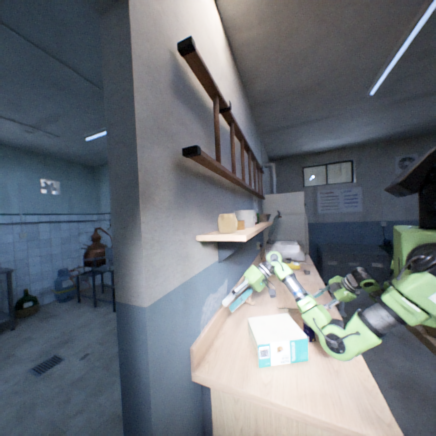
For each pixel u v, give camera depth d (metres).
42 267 2.976
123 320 0.468
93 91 1.651
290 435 0.503
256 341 0.621
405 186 0.506
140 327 0.444
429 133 2.959
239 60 1.398
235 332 0.798
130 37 0.425
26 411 1.270
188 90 0.675
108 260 2.677
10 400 1.356
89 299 3.090
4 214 2.598
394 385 1.329
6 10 1.003
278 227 2.434
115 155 0.459
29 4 0.981
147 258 0.445
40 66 1.366
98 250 2.950
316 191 3.670
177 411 0.534
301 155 3.760
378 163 3.256
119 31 0.439
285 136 2.808
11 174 2.686
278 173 3.956
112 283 2.588
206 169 0.801
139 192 0.430
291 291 0.613
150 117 0.476
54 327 2.296
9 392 1.422
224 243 0.863
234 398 0.569
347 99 1.952
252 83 1.648
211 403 0.604
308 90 1.778
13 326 2.274
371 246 3.129
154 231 0.473
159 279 0.483
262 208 2.513
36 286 2.896
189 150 0.578
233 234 0.639
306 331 0.725
